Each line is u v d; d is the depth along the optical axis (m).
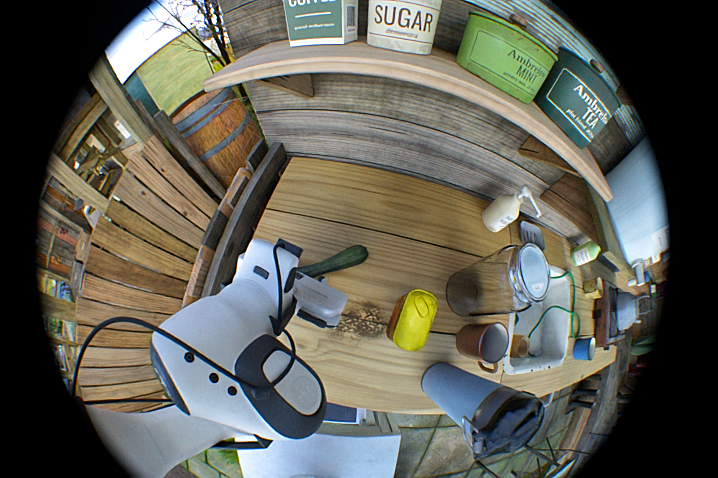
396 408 0.294
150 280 0.646
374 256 0.405
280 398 0.110
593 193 0.144
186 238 0.913
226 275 0.374
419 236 0.421
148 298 0.628
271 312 0.186
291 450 0.242
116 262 0.409
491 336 0.303
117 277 0.415
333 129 0.400
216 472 0.565
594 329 0.289
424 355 0.333
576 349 0.267
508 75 0.089
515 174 0.340
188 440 0.071
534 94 0.094
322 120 0.378
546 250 0.412
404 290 0.380
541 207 0.385
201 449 0.075
